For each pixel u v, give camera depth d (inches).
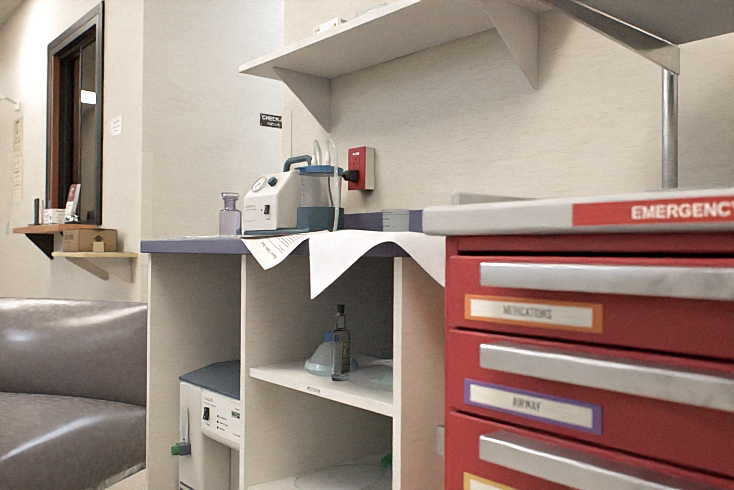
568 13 35.30
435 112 65.00
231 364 68.57
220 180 130.18
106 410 68.75
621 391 22.83
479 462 29.19
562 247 26.99
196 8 127.08
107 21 134.39
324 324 58.24
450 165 63.42
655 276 21.96
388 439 63.03
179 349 69.39
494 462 26.89
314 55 68.23
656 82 48.31
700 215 22.03
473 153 61.28
